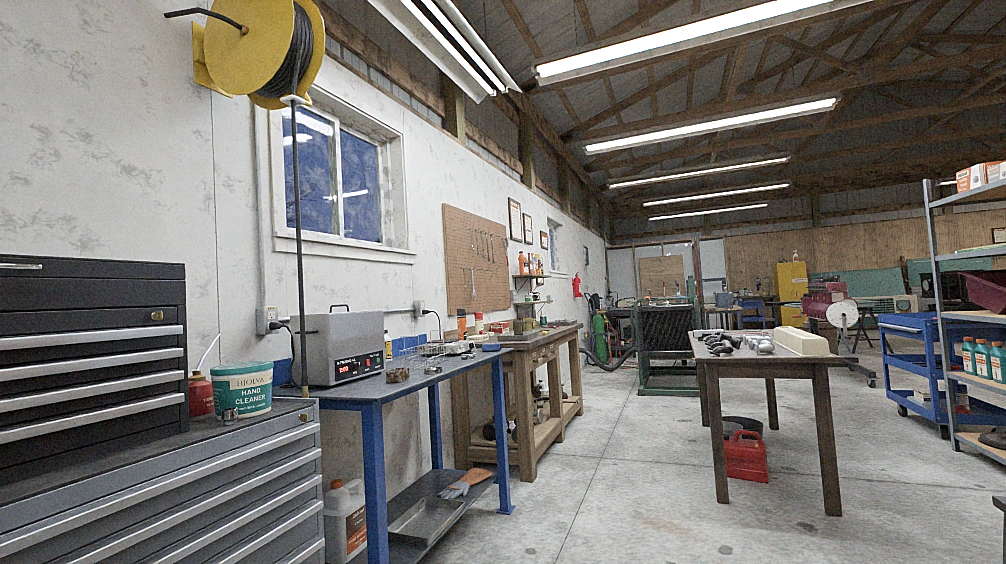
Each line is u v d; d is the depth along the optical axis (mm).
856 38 7827
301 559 1156
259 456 1097
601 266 9657
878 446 3031
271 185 1771
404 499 2194
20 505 708
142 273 981
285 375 1739
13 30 1107
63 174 1173
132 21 1355
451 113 3446
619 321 9360
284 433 1164
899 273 9795
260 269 1686
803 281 10207
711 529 2117
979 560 1789
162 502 891
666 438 3437
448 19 2066
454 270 3141
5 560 688
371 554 1414
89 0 1258
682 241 10271
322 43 1471
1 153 1069
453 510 2043
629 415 4135
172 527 905
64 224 1167
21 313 799
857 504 2274
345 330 1640
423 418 2674
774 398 3490
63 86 1188
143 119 1361
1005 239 9257
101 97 1265
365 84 2392
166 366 1011
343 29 2417
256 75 1405
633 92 6742
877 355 6514
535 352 3015
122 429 925
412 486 2344
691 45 2989
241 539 1039
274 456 1136
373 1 1841
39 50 1149
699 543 2007
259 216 1695
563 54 3125
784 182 7462
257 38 1406
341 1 2478
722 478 2359
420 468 2606
